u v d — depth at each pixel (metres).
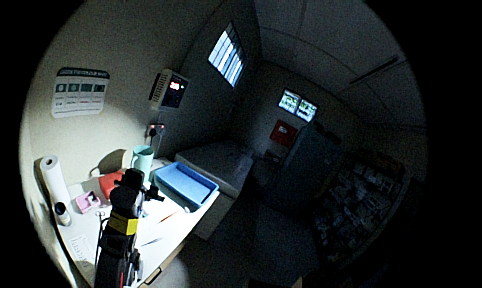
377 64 0.385
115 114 0.490
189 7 0.409
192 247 1.066
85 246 0.152
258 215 2.025
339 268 0.778
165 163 0.968
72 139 0.281
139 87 0.550
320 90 2.034
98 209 0.335
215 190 0.844
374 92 0.789
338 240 1.099
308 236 1.773
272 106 2.462
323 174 1.922
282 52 1.665
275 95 2.397
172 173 0.889
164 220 0.509
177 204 0.652
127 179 0.235
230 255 1.123
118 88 0.432
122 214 0.172
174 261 0.824
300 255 1.285
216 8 0.546
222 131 2.420
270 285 0.335
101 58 0.254
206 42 0.771
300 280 0.177
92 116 0.360
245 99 2.614
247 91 2.567
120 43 0.288
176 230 0.494
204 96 1.234
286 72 2.211
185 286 0.611
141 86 0.558
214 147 1.687
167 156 1.167
